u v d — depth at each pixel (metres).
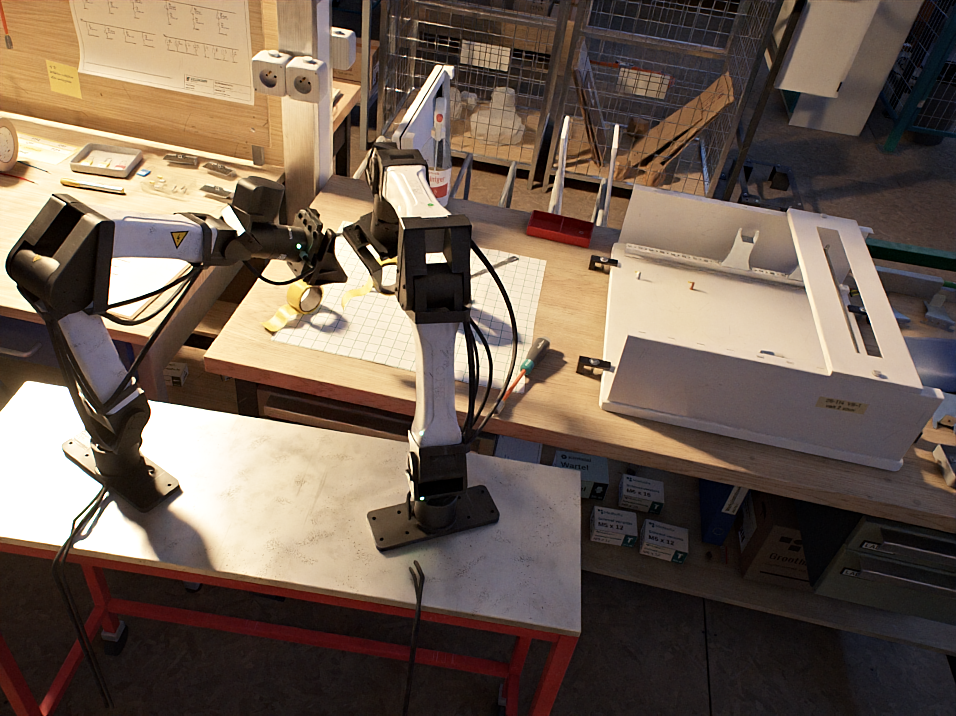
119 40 1.789
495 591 1.119
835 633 2.123
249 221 1.162
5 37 1.790
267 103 1.820
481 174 3.914
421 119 2.214
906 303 1.821
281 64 1.665
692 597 2.158
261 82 1.698
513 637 2.006
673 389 1.375
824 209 4.024
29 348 1.507
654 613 2.106
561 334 1.590
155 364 1.510
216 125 1.879
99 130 2.047
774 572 1.913
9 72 1.897
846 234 1.648
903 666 2.071
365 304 1.593
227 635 1.928
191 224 1.082
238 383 1.527
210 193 1.792
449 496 1.150
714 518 1.958
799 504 1.739
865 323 1.740
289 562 1.119
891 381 1.283
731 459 1.372
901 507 1.335
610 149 4.038
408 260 1.014
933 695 2.018
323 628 1.969
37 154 1.862
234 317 1.518
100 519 1.140
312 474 1.245
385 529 1.167
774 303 1.723
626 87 4.135
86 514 1.128
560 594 1.127
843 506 1.359
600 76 5.132
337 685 1.863
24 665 1.823
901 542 1.407
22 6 1.784
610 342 1.553
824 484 1.351
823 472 1.372
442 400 1.088
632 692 1.931
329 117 1.908
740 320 1.660
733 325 1.643
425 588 1.110
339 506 1.203
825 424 1.360
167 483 1.189
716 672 1.996
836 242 1.743
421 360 1.071
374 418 1.496
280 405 1.495
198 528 1.146
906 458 1.423
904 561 1.478
